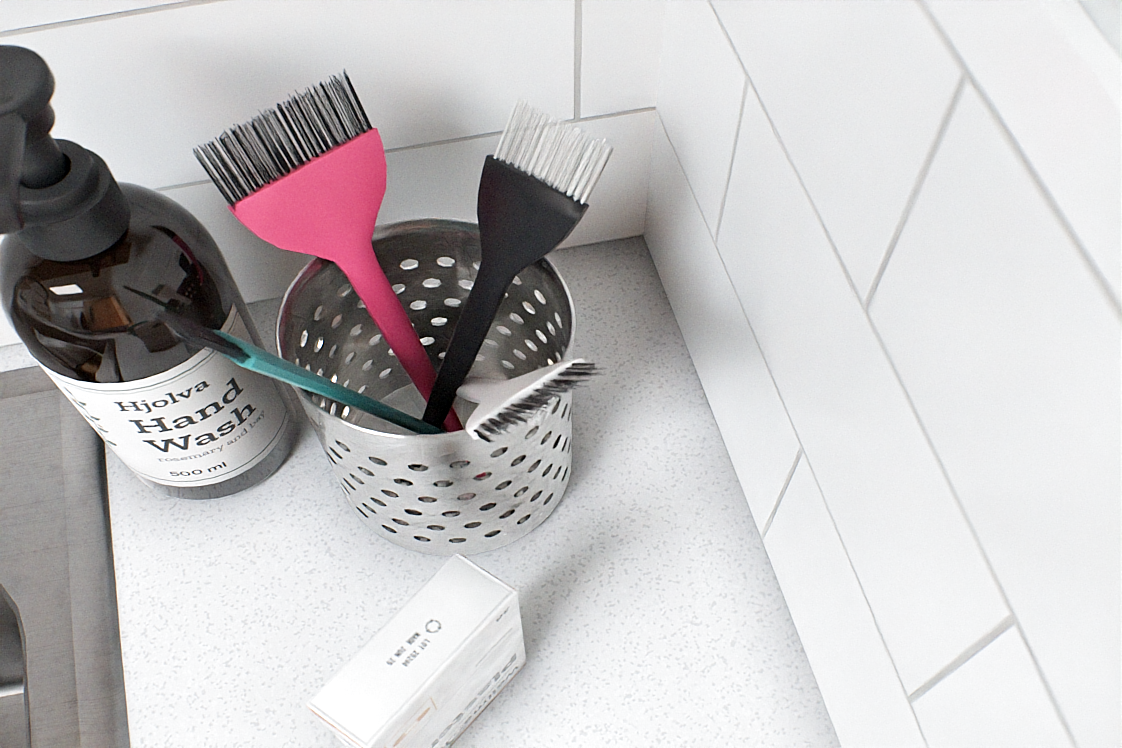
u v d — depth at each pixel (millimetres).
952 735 336
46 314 414
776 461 451
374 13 422
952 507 300
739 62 381
